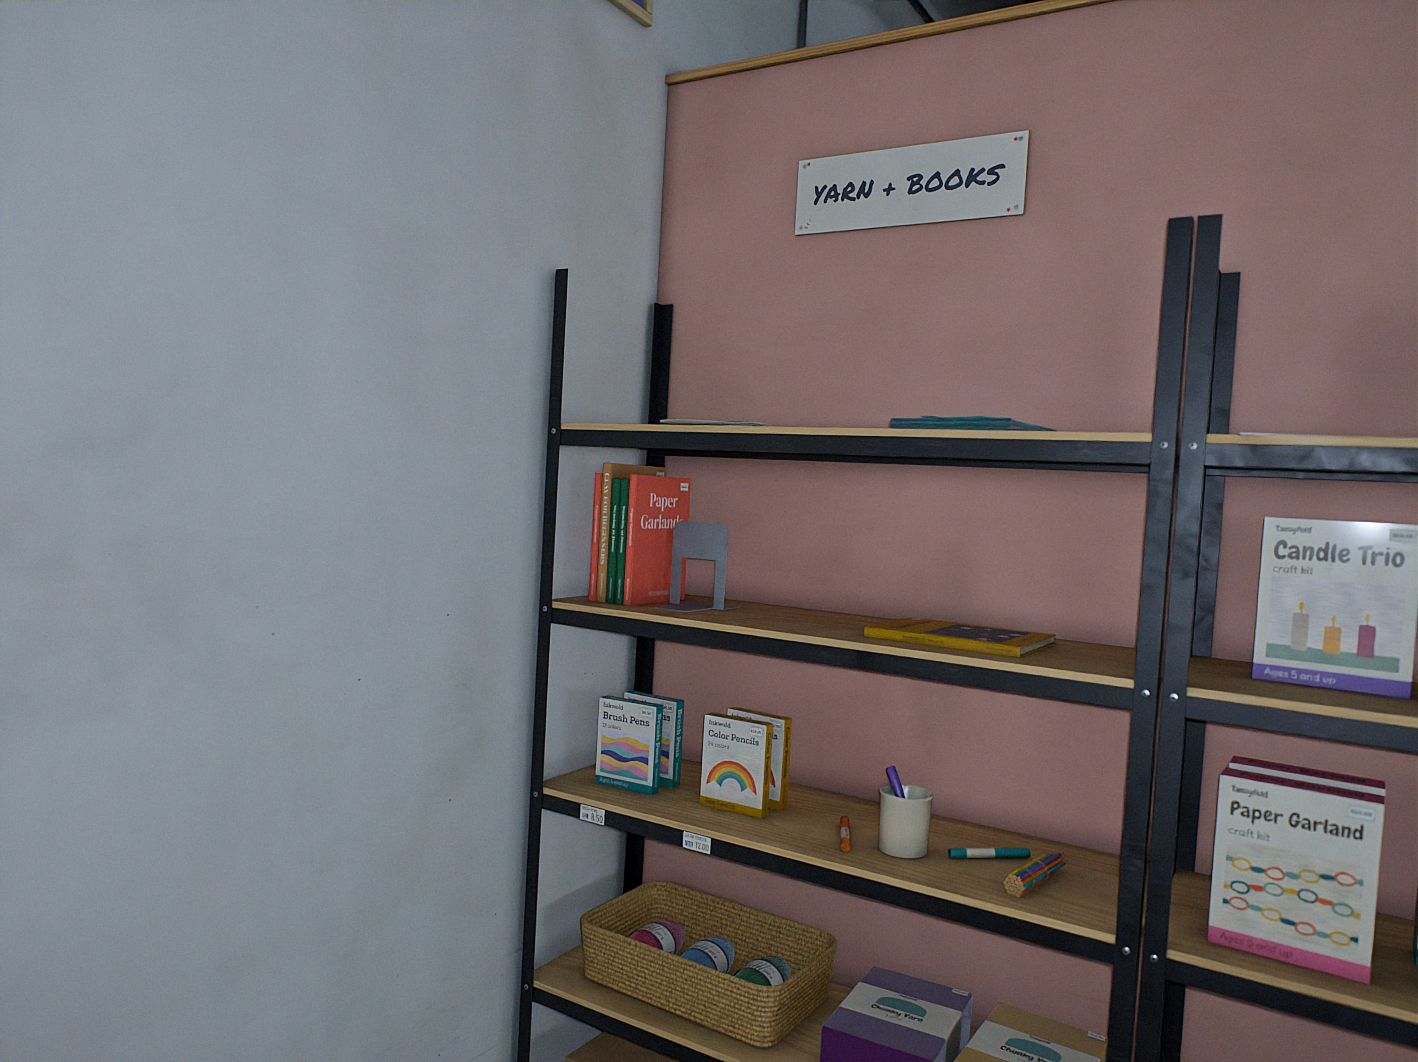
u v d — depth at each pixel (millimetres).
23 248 1146
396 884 1691
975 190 1848
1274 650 1439
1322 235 1574
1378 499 1539
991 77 1838
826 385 2012
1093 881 1599
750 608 1978
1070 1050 1634
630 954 1885
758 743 1818
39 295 1163
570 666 2051
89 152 1199
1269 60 1610
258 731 1447
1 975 1179
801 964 1974
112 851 1280
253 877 1457
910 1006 1747
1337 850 1311
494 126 1764
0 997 1179
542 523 1946
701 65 2310
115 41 1215
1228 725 1647
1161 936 1366
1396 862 1531
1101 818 1749
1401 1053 1529
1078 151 1761
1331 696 1339
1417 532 1347
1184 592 1348
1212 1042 1662
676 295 2195
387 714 1649
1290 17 1594
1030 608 1809
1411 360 1516
